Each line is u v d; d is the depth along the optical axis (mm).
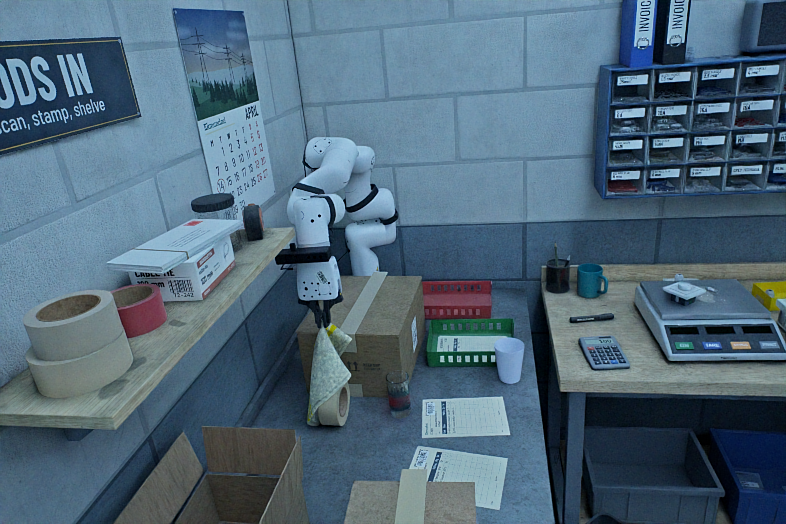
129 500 985
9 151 746
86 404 676
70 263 858
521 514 1102
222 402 1322
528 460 1235
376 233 1847
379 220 1867
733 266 1881
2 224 740
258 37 1568
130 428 991
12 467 749
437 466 1241
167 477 1000
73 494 855
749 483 1919
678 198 1841
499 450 1271
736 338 1479
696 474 1932
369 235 1842
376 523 920
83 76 884
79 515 869
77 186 875
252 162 1500
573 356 1559
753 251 1872
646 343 1588
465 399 1454
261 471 1080
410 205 1995
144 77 1050
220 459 1090
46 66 811
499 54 1752
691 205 1843
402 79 1827
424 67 1802
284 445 1058
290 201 1373
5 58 743
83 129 881
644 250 1929
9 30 757
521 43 1730
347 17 1779
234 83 1404
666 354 1490
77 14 883
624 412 2197
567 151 1838
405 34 1772
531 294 2059
